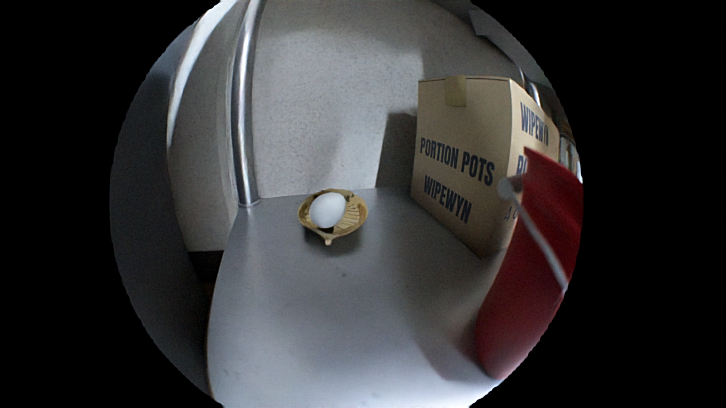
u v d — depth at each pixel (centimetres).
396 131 46.0
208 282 46.0
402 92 42.1
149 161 19.4
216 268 46.6
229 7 18.7
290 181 44.2
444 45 37.9
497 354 7.4
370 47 35.5
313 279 20.8
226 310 15.2
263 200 38.6
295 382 9.7
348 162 46.1
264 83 33.7
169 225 27.2
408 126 46.2
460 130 24.3
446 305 16.7
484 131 19.8
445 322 14.8
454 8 26.7
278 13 25.8
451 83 23.3
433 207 33.5
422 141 34.6
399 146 47.8
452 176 27.8
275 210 34.9
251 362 10.6
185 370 11.7
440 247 25.8
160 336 11.5
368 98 41.0
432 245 26.3
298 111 38.5
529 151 8.1
